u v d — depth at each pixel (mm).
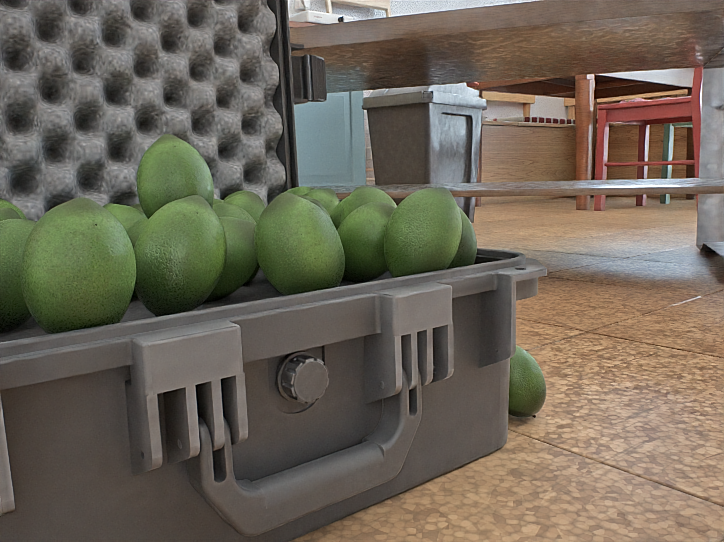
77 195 554
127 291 274
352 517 373
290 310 313
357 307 339
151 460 263
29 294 259
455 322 406
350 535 354
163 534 298
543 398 497
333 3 3392
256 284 449
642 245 1585
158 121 600
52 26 543
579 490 395
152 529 295
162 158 381
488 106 4198
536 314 875
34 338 247
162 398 290
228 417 294
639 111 2671
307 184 2928
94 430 272
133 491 287
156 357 259
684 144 3692
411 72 1407
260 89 656
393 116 2126
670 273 1168
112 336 265
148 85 580
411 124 2093
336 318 331
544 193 1009
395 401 356
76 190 553
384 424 361
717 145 1437
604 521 359
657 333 756
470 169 2327
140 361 259
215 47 640
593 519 361
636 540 339
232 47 643
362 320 342
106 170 569
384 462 347
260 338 304
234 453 317
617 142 4017
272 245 335
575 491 394
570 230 2011
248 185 666
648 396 552
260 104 649
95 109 560
